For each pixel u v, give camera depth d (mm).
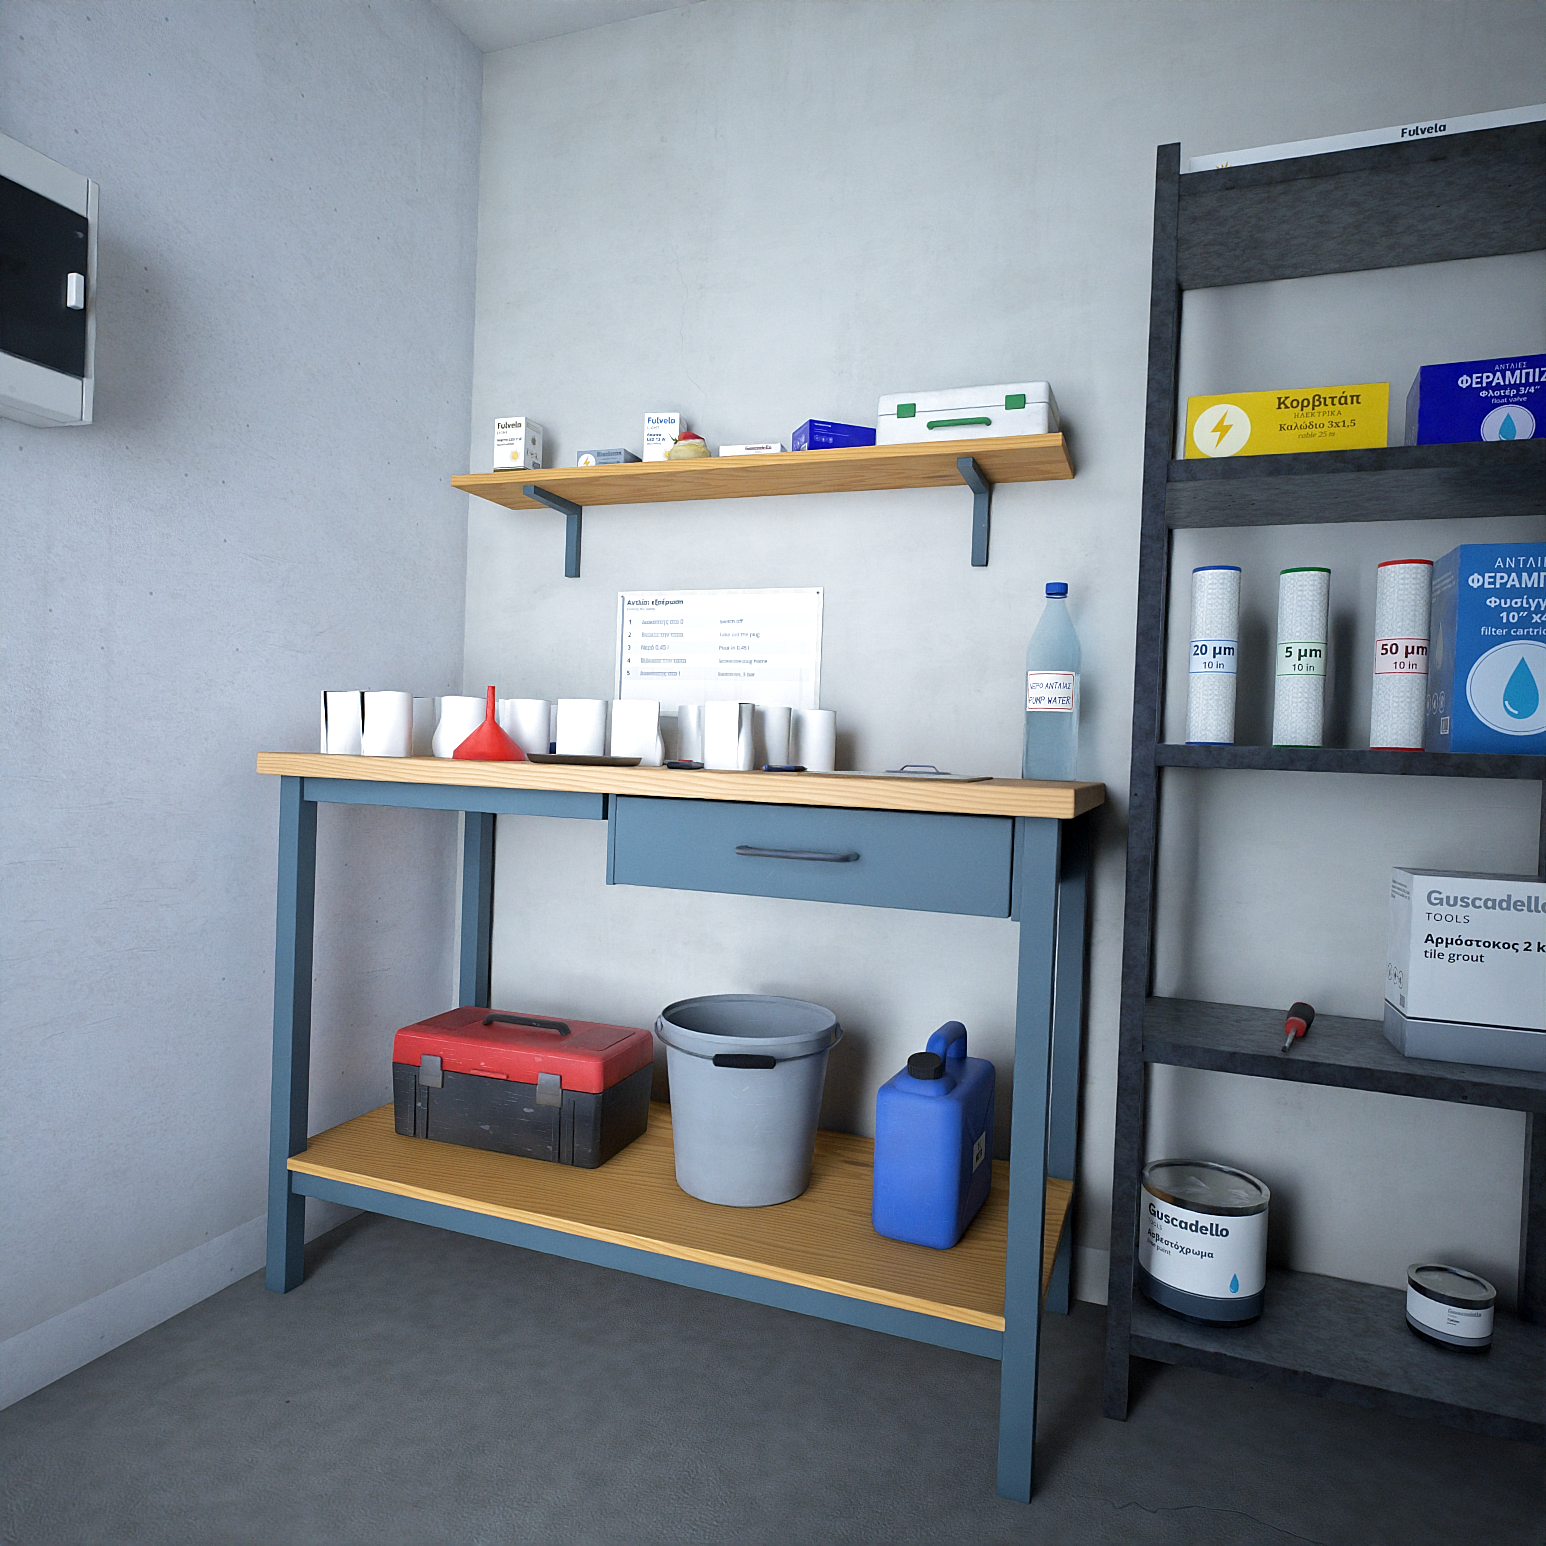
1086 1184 1753
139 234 1485
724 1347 1578
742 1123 1539
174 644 1563
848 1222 1522
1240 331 1669
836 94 1905
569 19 2062
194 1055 1624
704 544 1999
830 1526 1221
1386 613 1391
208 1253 1662
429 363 2059
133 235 1477
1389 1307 1532
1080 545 1755
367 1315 1630
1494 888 1358
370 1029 1981
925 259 1848
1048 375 1773
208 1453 1305
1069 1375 1539
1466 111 1560
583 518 2092
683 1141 1590
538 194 2128
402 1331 1589
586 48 2088
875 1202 1480
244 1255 1728
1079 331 1756
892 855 1332
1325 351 1626
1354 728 1613
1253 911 1663
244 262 1651
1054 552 1770
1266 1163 1657
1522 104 1535
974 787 1260
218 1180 1675
